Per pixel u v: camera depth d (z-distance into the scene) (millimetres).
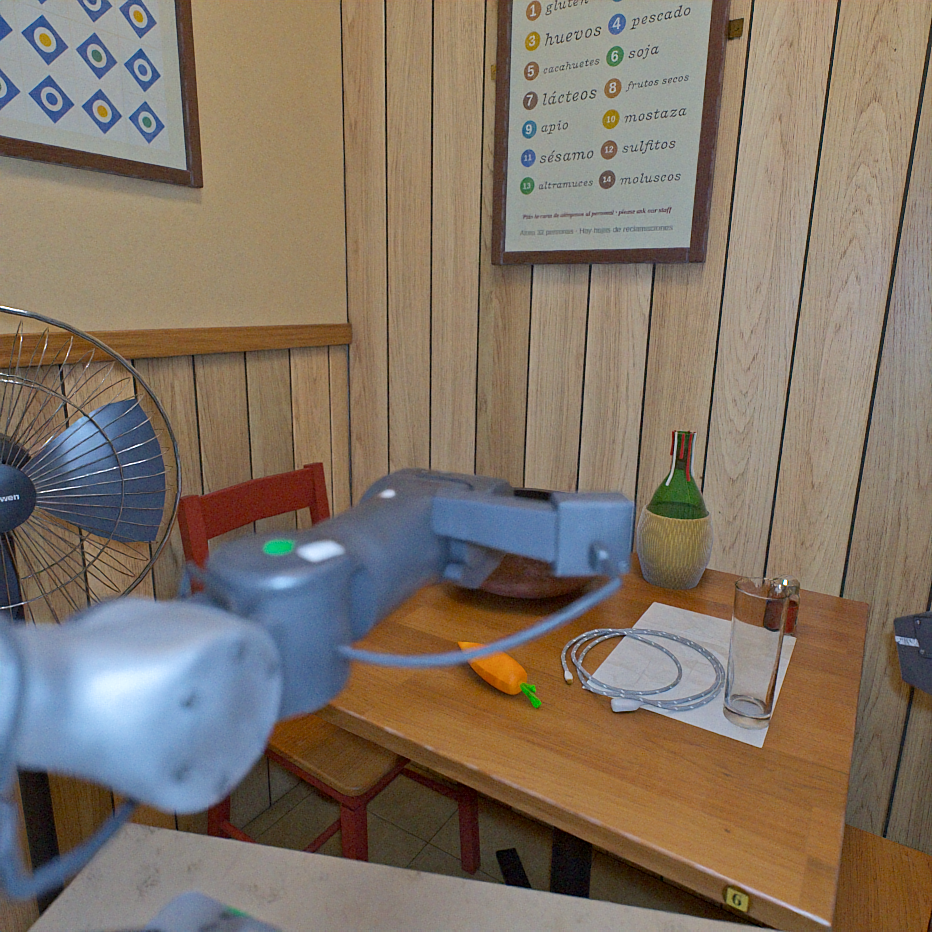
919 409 1045
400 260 1514
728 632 996
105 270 1123
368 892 513
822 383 1109
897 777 1161
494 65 1306
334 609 306
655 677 873
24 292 1024
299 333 1483
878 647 1138
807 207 1074
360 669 880
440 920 491
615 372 1295
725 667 900
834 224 1059
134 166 1117
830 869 582
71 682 202
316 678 304
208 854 545
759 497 1196
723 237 1148
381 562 350
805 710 809
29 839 903
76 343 1082
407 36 1400
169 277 1222
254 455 1447
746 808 651
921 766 1136
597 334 1300
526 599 1094
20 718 186
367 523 366
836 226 1058
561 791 669
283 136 1394
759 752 732
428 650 931
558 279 1321
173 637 232
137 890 511
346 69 1495
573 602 1086
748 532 1217
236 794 1541
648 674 880
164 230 1202
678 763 712
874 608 1130
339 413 1654
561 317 1333
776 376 1144
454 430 1521
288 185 1422
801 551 1175
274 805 1647
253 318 1394
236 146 1302
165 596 1309
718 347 1187
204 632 238
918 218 1001
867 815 1198
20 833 1135
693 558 1113
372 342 1600
